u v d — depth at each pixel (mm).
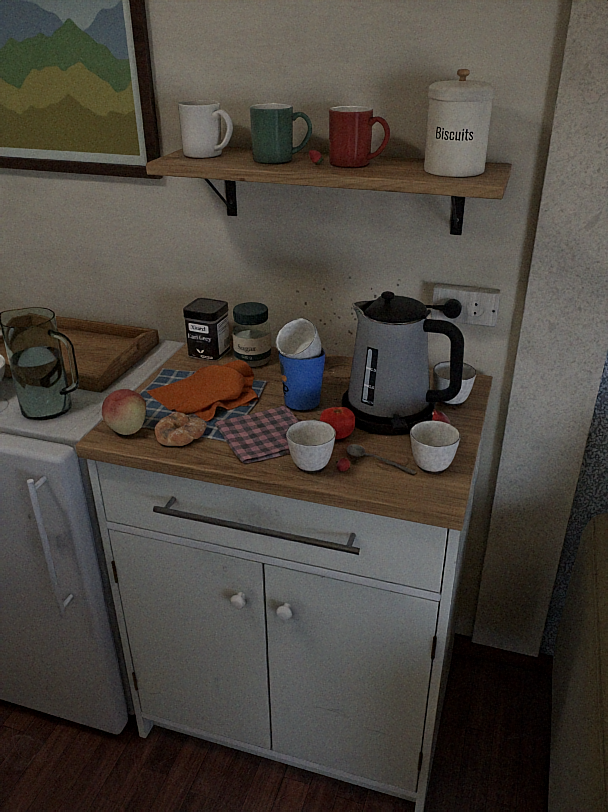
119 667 1680
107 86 1498
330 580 1301
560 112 1253
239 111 1446
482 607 1848
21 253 1782
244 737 1620
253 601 1392
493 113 1306
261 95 1417
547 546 1696
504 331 1498
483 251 1431
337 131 1279
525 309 1439
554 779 1385
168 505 1298
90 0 1423
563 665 1512
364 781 1561
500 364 1536
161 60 1444
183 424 1323
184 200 1577
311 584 1321
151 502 1346
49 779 1660
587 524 1561
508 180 1292
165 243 1644
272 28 1351
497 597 1817
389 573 1250
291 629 1397
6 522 1444
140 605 1505
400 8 1271
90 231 1690
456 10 1246
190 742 1739
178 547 1383
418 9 1263
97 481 1363
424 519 1145
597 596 1349
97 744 1736
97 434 1337
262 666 1479
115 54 1460
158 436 1294
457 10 1245
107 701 1647
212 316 1541
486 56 1266
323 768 1584
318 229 1515
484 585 1811
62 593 1501
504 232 1401
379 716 1442
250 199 1529
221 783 1649
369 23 1297
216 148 1383
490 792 1628
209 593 1420
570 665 1403
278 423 1358
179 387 1486
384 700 1414
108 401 1304
